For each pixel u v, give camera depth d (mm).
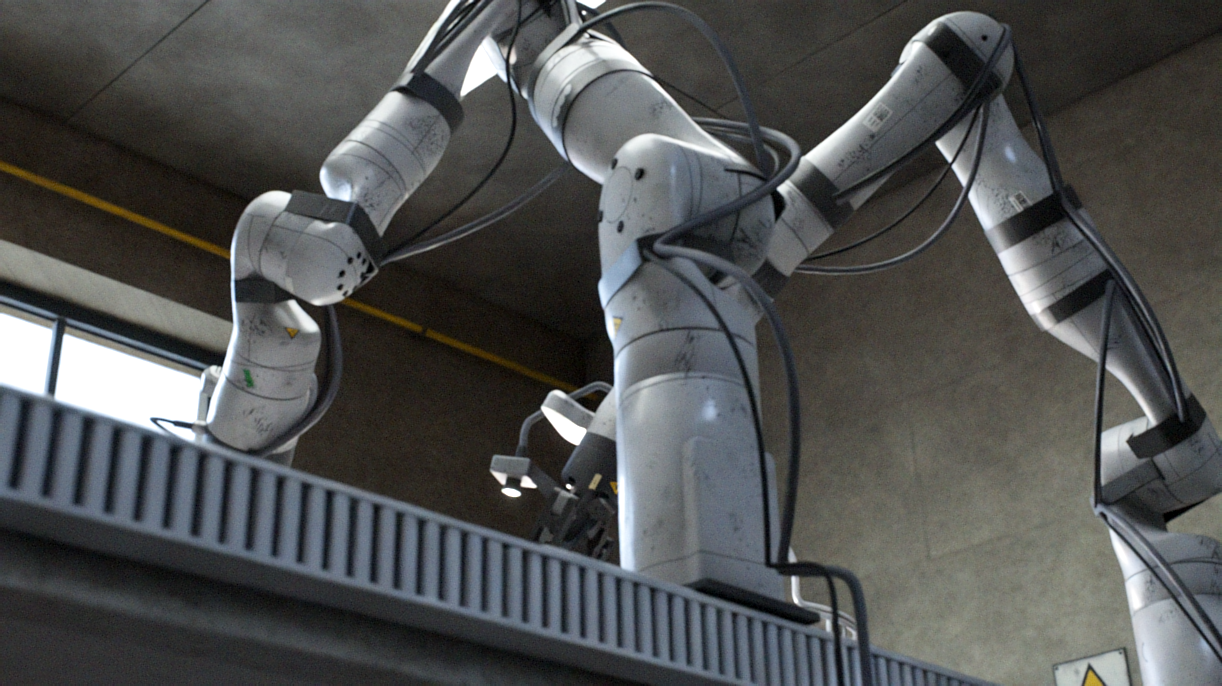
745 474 977
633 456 991
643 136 1084
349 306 3931
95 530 612
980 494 3425
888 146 1460
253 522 660
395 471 3856
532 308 4336
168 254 3594
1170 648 1421
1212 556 1452
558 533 1362
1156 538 1465
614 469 1406
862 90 3499
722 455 974
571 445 4337
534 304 4316
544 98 1264
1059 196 1477
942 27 1459
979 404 3499
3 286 3453
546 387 4344
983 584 3352
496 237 4000
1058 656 3179
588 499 1397
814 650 901
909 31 3321
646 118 1196
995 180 1517
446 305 4175
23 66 3331
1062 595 3214
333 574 675
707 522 946
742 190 1077
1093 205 3448
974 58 1451
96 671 851
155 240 3581
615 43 1306
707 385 994
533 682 794
